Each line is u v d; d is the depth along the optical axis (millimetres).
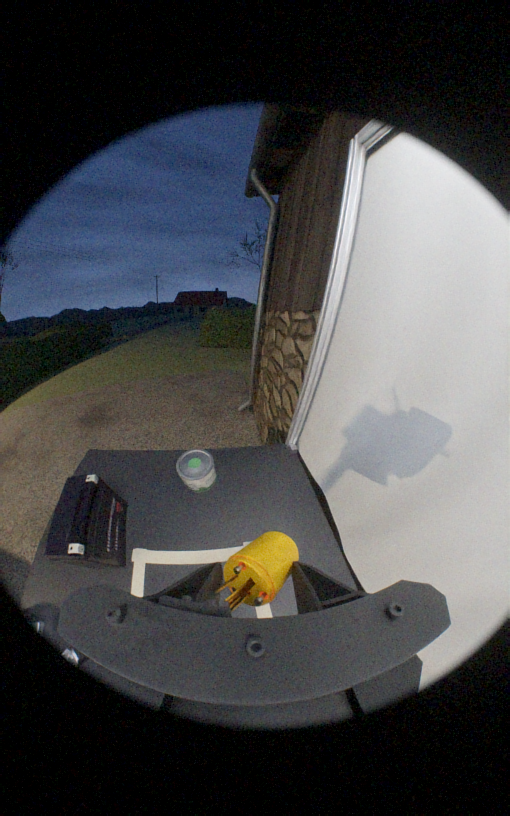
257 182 468
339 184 190
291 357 848
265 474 459
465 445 99
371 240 159
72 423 1240
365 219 145
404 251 117
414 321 152
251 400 1894
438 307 111
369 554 207
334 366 351
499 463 55
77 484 162
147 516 279
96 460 346
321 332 322
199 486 354
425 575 96
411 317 155
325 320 304
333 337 344
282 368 996
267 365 1356
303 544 295
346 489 325
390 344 202
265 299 1280
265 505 374
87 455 345
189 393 2311
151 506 303
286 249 732
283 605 178
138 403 1887
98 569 133
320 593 53
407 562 131
